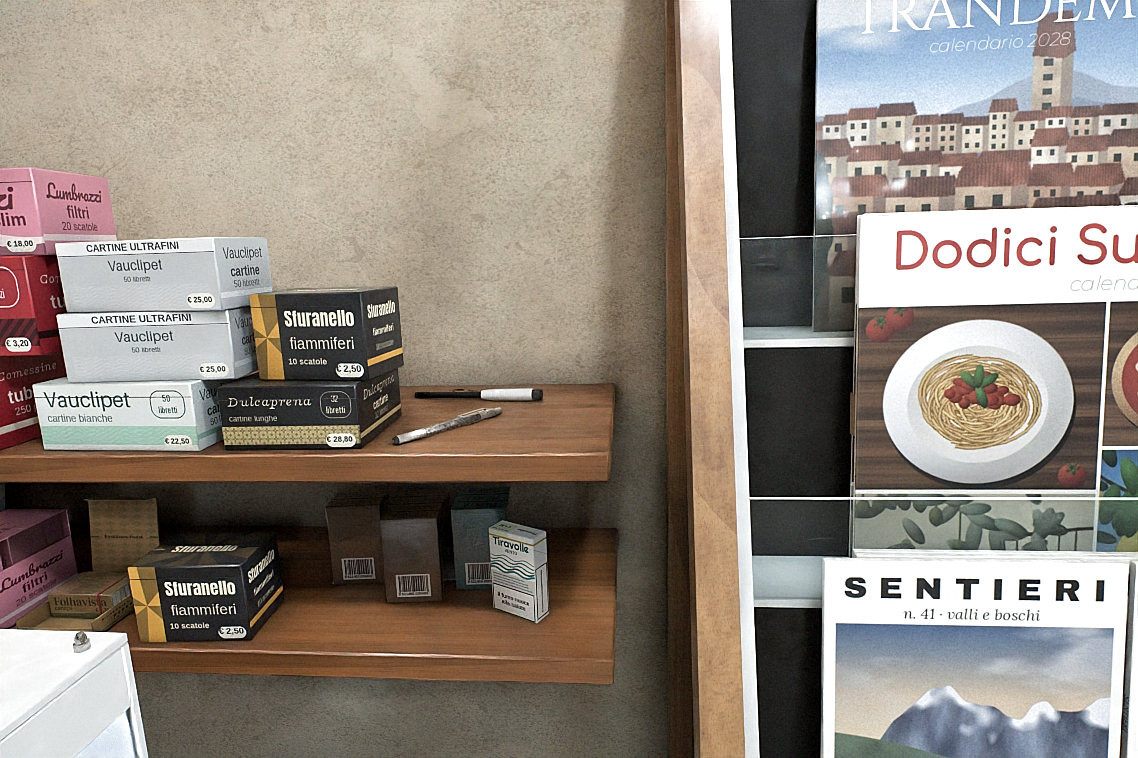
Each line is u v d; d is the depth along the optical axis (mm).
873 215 536
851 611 509
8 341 601
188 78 800
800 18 596
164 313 588
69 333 594
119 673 401
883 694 512
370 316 591
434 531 682
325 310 584
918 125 577
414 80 778
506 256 809
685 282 521
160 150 820
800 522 603
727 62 540
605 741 927
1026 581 496
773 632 545
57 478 604
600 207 788
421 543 684
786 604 540
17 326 597
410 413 709
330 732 964
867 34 573
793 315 646
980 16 564
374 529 725
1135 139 563
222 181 821
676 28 570
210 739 984
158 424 596
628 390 828
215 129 809
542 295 814
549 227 798
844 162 586
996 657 502
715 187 512
